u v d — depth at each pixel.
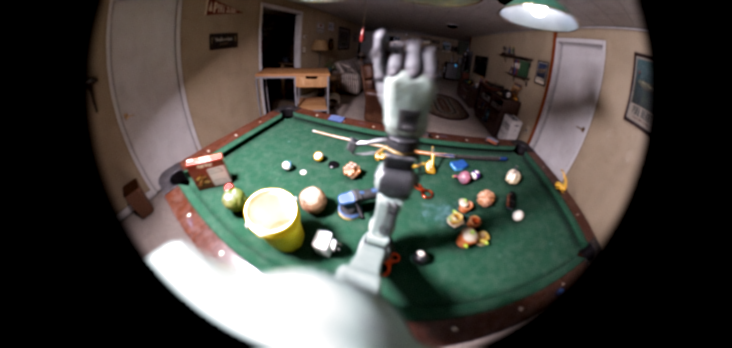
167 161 0.768
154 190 0.461
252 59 2.087
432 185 0.741
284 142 0.995
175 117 0.959
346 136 1.172
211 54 1.396
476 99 3.956
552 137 1.424
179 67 0.982
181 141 1.011
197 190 0.415
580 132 0.880
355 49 6.746
